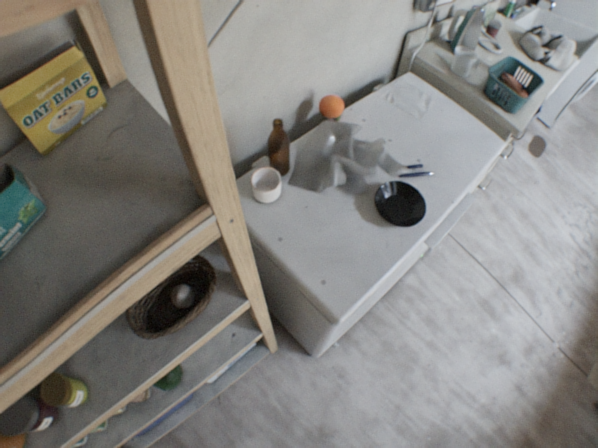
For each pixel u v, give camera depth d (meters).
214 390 1.354
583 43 1.718
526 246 1.823
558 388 1.401
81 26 0.437
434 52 1.254
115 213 0.400
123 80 0.533
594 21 1.677
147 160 0.440
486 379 1.463
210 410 1.413
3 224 0.341
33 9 0.125
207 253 0.768
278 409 1.427
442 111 1.136
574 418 1.325
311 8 0.794
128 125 0.474
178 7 0.181
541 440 1.283
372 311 1.652
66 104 0.427
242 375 1.436
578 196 2.028
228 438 1.352
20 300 0.338
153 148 0.450
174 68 0.219
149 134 0.463
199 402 1.325
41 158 0.450
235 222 0.448
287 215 0.920
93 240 0.382
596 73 1.809
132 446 1.196
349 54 1.071
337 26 0.919
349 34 0.986
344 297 0.816
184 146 0.308
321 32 0.897
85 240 0.381
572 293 1.665
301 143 1.040
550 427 1.310
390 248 0.878
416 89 1.188
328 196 0.950
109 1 0.440
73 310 0.322
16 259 0.365
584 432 1.295
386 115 1.110
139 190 0.416
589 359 1.467
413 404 1.428
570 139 2.331
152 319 0.687
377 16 1.000
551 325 1.577
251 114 0.969
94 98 0.466
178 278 0.717
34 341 0.315
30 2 0.123
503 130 1.118
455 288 1.705
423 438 1.342
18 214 0.356
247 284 0.645
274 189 0.878
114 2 0.448
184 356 0.692
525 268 1.754
